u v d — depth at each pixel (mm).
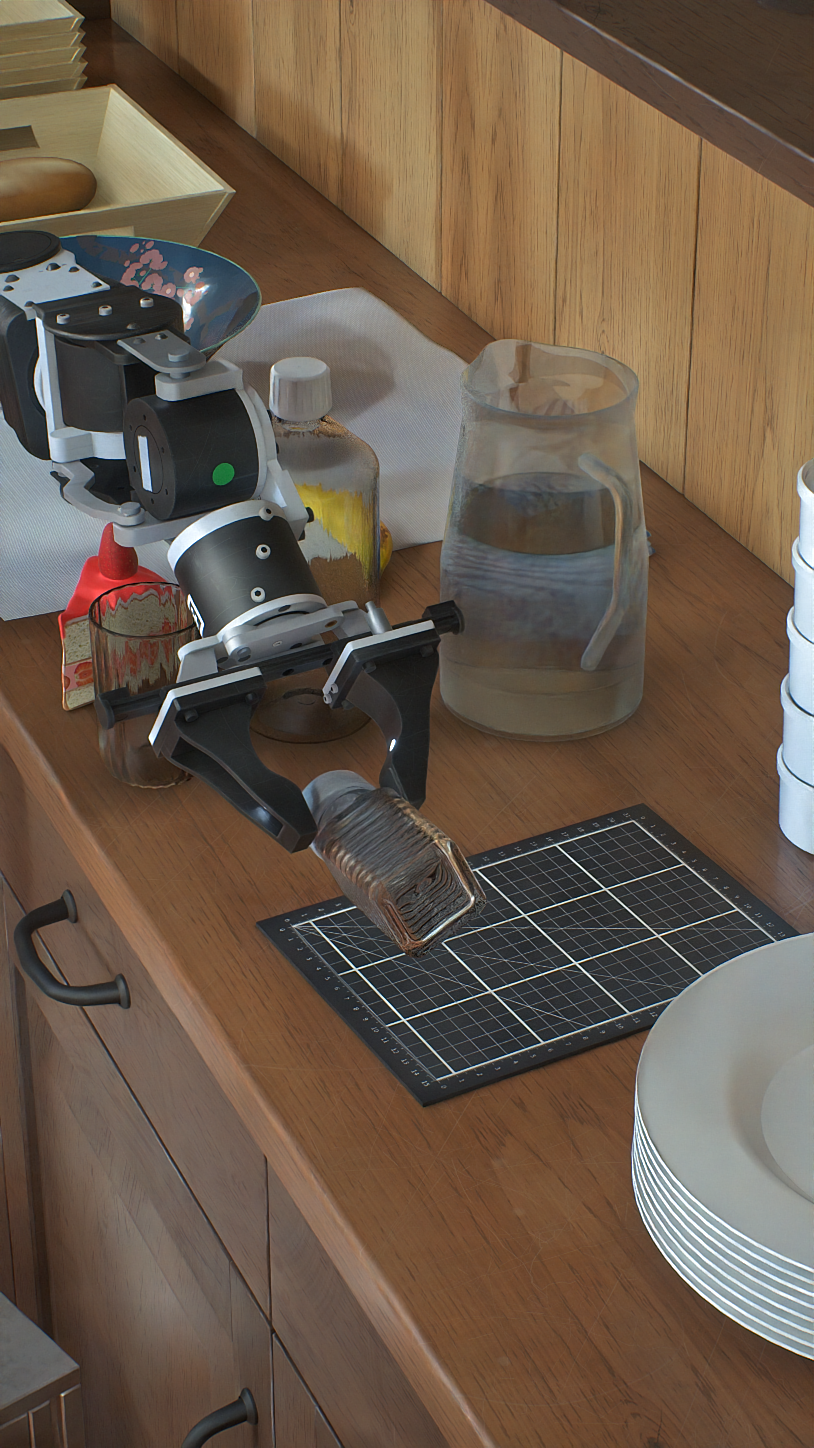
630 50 1388
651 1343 1264
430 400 2113
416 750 1291
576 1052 1441
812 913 1548
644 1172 1299
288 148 2526
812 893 1564
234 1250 1596
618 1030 1454
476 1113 1401
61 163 2413
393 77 2285
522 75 2072
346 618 1320
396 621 1826
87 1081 1835
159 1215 1740
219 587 1292
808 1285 1215
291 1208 1480
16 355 1427
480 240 2197
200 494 1325
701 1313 1280
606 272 2015
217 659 1308
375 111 2332
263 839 1610
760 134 1292
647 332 1977
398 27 2256
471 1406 1231
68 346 1374
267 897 1561
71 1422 1916
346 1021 1462
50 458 1456
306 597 1293
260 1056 1440
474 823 1624
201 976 1498
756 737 1705
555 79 2026
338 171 2431
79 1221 1944
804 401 1802
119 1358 1918
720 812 1634
